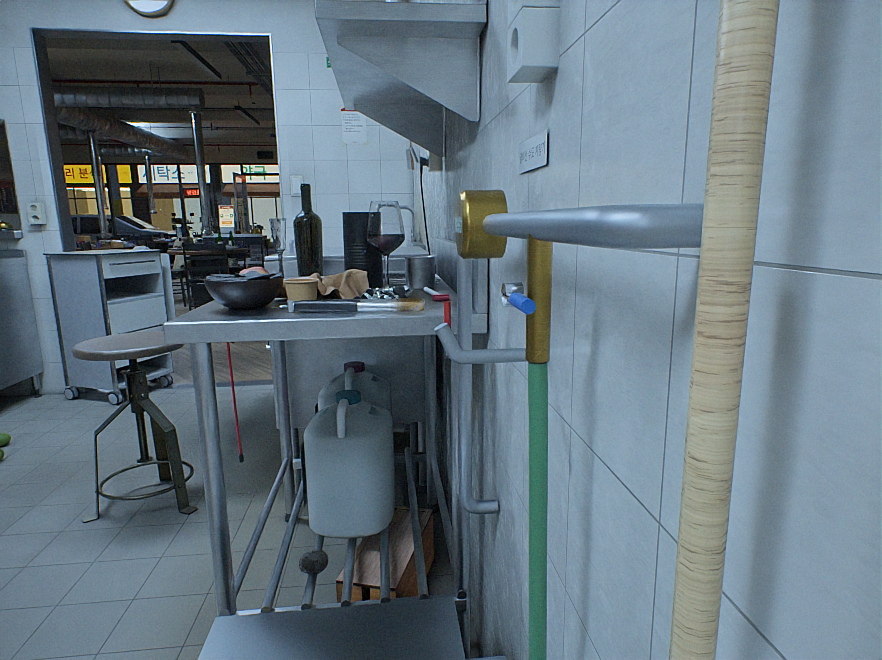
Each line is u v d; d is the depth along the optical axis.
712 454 0.259
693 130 0.354
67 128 8.432
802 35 0.261
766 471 0.296
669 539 0.402
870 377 0.231
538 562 0.531
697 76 0.348
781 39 0.275
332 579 1.624
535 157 0.703
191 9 3.133
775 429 0.288
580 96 0.550
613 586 0.507
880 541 0.229
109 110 8.610
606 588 0.524
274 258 1.878
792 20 0.267
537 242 0.474
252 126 10.284
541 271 0.478
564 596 0.655
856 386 0.237
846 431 0.243
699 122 0.347
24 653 1.361
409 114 1.669
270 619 0.970
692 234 0.318
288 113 3.291
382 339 1.969
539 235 0.450
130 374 1.957
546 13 0.601
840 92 0.241
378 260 1.420
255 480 2.256
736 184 0.235
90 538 1.856
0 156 10.968
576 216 0.361
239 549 1.780
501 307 0.955
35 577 1.654
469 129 1.232
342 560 1.715
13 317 3.163
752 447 0.307
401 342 1.978
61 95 6.125
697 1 0.345
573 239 0.372
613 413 0.494
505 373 0.940
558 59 0.611
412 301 1.144
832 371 0.250
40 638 1.409
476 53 1.075
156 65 6.294
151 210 11.018
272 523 1.932
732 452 0.261
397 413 2.028
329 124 3.327
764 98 0.229
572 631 0.630
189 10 3.133
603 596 0.533
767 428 0.294
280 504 2.062
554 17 0.602
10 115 3.141
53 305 3.223
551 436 0.685
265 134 10.627
